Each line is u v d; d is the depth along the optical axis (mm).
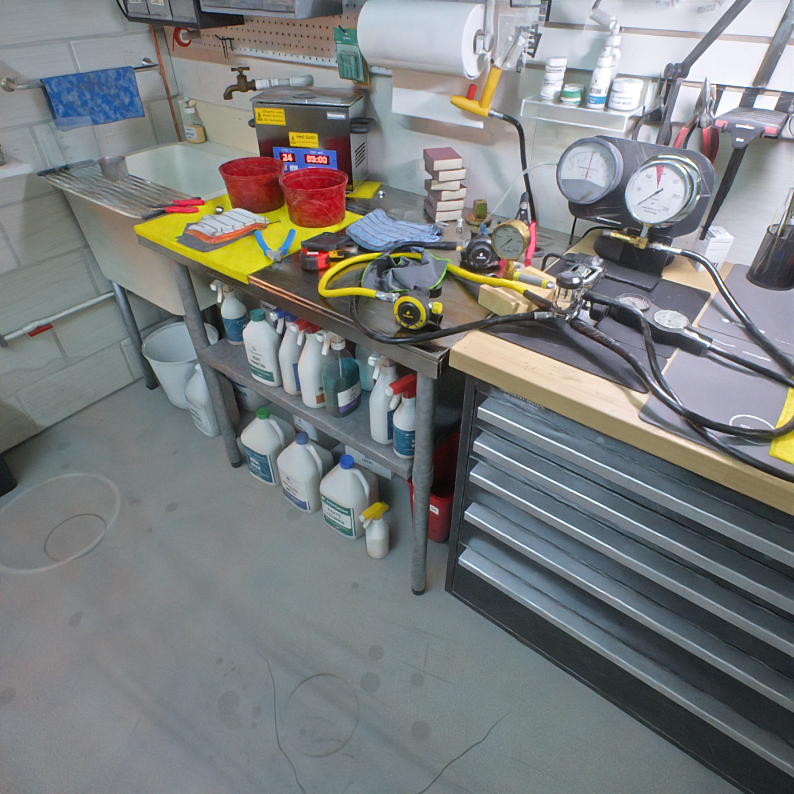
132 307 2161
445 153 1304
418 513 1289
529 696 1331
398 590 1552
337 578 1581
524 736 1263
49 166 1736
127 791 1182
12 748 1245
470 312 1020
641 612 940
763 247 1023
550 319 907
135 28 1775
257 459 1781
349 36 1342
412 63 1161
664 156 979
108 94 1708
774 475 665
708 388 805
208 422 1984
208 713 1302
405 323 962
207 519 1746
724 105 995
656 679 1014
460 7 1056
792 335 915
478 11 1055
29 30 1560
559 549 1036
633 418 759
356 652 1415
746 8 909
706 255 1077
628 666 1037
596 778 1199
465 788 1185
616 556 901
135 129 1901
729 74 967
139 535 1698
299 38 1498
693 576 857
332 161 1432
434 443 1272
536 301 944
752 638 855
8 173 1441
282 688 1346
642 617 939
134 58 1808
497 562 1191
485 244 1114
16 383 1921
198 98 1921
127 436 2044
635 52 1037
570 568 1007
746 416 756
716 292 1031
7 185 1665
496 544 1158
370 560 1628
